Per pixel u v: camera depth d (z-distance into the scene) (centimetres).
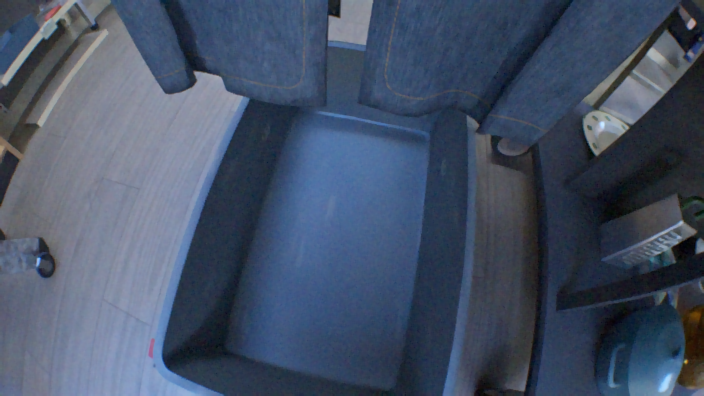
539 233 45.0
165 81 21.8
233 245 39.0
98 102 78.9
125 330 51.2
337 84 47.6
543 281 38.0
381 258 44.1
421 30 13.9
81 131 73.8
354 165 50.3
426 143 52.5
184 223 62.2
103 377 45.5
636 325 25.2
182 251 28.2
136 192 65.0
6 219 59.3
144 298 54.7
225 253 36.9
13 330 44.4
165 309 25.6
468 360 51.5
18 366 39.8
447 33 13.8
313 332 39.6
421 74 17.0
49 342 46.1
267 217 46.3
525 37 13.5
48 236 58.5
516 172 69.3
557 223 40.4
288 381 32.3
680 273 13.7
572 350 32.0
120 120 74.9
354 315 40.7
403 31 14.3
